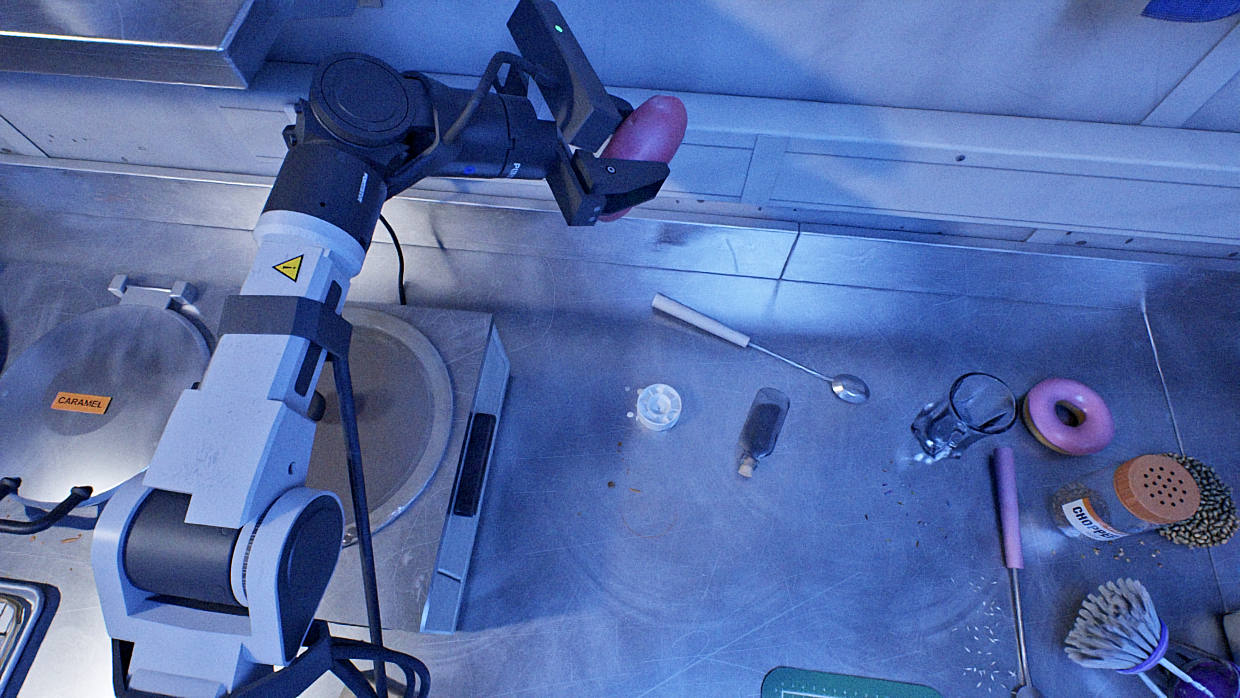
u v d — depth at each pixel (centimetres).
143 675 29.4
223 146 73.2
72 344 73.6
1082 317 78.1
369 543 39.9
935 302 79.3
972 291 78.3
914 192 60.0
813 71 54.6
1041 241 70.8
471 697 61.2
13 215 87.5
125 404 69.9
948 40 50.6
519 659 62.6
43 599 64.5
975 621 63.4
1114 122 55.7
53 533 66.4
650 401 72.4
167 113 69.3
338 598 52.6
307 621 31.7
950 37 50.3
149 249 84.7
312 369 33.7
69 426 68.8
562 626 63.8
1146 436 71.4
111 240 85.4
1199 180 54.5
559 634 63.5
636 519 68.3
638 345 77.3
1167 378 74.4
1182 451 70.7
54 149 77.6
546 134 43.4
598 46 55.0
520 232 78.5
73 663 63.0
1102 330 77.3
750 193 62.7
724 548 66.8
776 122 56.0
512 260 83.0
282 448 30.8
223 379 31.2
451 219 77.8
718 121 56.2
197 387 62.8
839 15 49.8
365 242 36.3
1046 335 77.1
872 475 70.0
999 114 56.4
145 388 70.9
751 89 57.1
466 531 62.7
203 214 83.5
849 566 65.9
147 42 28.8
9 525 61.8
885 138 55.0
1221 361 75.2
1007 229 69.9
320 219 33.7
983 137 54.9
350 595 52.7
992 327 77.7
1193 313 76.9
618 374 75.7
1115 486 59.0
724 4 50.1
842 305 79.3
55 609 65.2
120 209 84.8
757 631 63.3
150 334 74.2
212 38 28.7
